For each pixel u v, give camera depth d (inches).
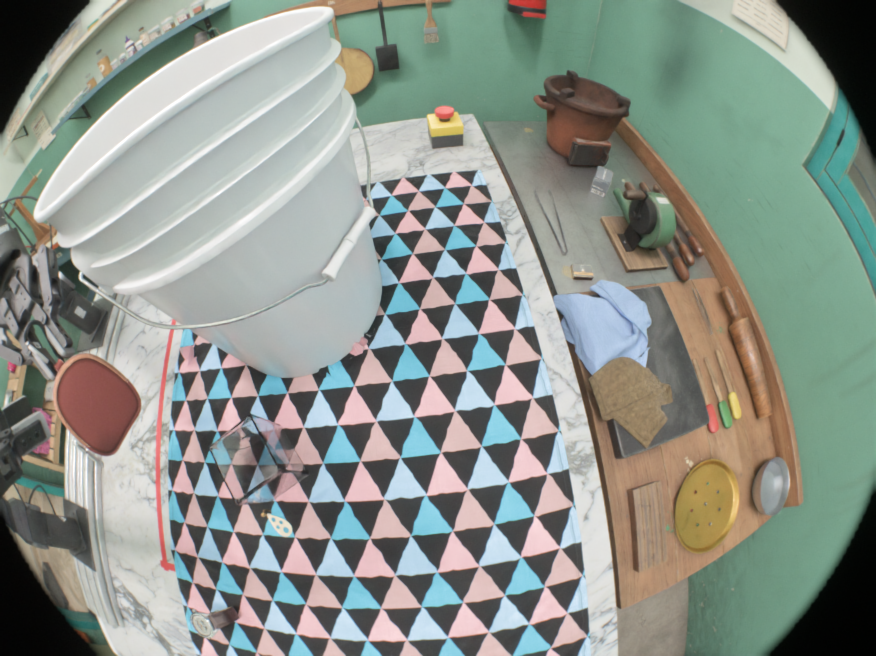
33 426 3.51
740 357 23.10
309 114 6.86
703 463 19.68
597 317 24.80
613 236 30.05
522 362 16.35
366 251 14.18
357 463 14.50
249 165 6.07
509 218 20.76
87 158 6.58
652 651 23.92
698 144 26.25
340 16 32.41
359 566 12.10
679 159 30.54
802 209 14.45
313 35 5.60
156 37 21.15
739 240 24.21
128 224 4.96
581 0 30.36
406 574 11.83
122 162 3.79
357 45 37.67
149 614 9.15
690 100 24.46
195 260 6.57
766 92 13.16
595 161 35.00
